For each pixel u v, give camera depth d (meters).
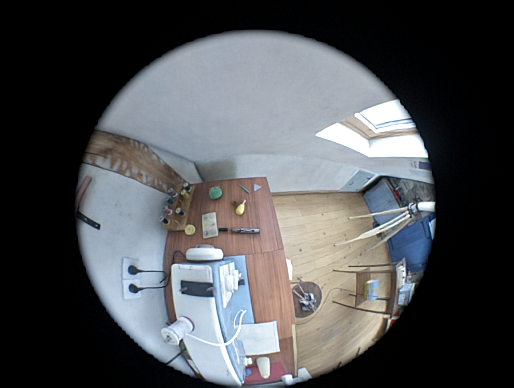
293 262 1.017
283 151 0.740
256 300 0.293
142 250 0.234
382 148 0.325
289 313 0.262
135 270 0.155
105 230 0.088
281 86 0.134
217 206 0.478
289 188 1.348
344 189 1.535
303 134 0.411
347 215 1.352
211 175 0.947
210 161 0.794
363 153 0.461
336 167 1.003
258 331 0.218
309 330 0.567
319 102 0.166
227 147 0.581
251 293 0.306
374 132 0.298
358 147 0.440
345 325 0.480
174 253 0.346
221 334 0.081
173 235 0.390
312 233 1.191
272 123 0.330
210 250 0.178
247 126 0.350
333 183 1.327
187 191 0.499
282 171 1.036
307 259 1.031
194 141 0.400
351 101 0.107
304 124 0.315
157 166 0.344
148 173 0.290
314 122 0.285
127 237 0.176
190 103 0.153
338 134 0.405
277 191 1.382
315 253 1.065
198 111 0.199
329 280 0.887
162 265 0.323
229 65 0.067
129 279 0.124
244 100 0.191
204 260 0.176
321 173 1.104
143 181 0.266
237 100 0.188
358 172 1.064
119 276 0.092
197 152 0.565
